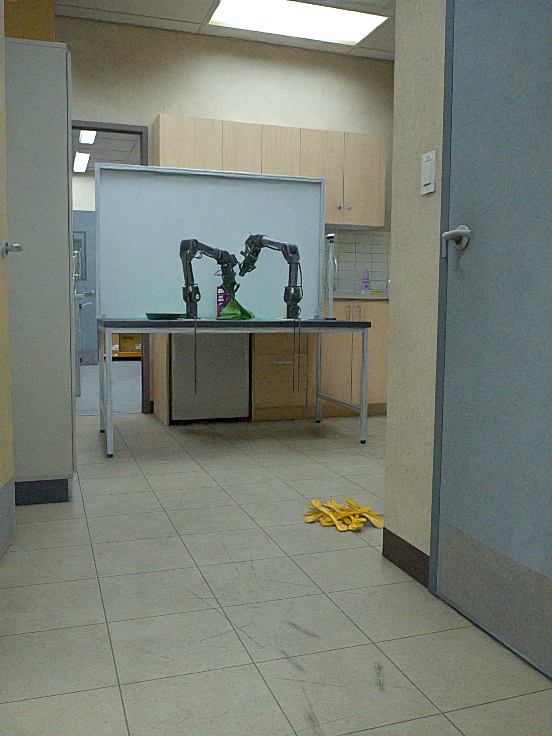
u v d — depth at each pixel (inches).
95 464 136.49
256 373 187.16
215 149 189.16
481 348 65.90
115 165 166.01
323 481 124.90
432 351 75.19
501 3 61.54
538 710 53.35
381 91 217.02
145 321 141.76
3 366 86.16
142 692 55.60
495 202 63.28
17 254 104.11
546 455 57.51
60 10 180.72
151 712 52.83
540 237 57.61
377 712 53.12
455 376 70.22
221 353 183.81
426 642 64.51
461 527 69.71
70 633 65.58
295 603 72.99
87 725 51.00
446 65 70.32
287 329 152.10
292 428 179.72
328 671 59.20
